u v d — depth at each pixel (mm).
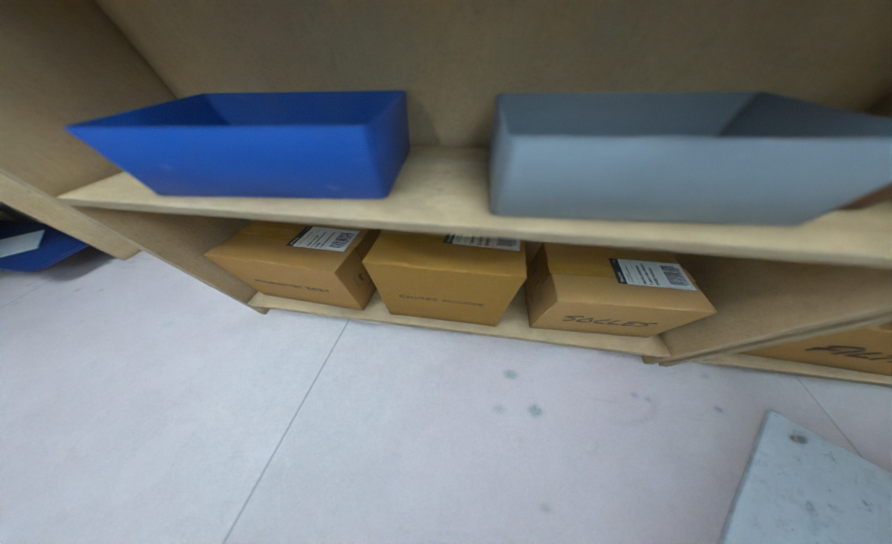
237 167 306
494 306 541
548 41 341
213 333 769
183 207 344
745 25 302
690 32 314
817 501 463
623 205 270
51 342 758
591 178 243
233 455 544
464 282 465
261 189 338
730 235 269
